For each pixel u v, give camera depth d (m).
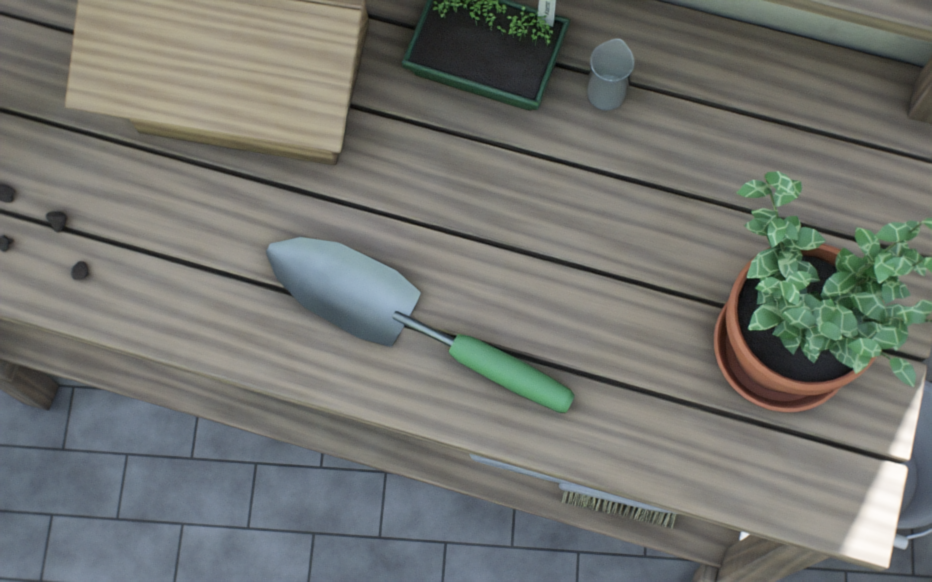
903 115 1.315
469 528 2.025
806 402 1.209
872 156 1.302
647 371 1.237
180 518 2.033
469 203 1.290
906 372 0.958
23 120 1.320
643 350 1.243
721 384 1.233
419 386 1.234
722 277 1.265
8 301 1.262
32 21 1.363
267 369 1.240
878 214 1.284
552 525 2.026
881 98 1.321
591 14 1.352
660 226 1.281
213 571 2.008
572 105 1.321
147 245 1.278
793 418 1.223
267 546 2.019
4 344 1.829
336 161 1.299
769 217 1.051
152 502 2.041
